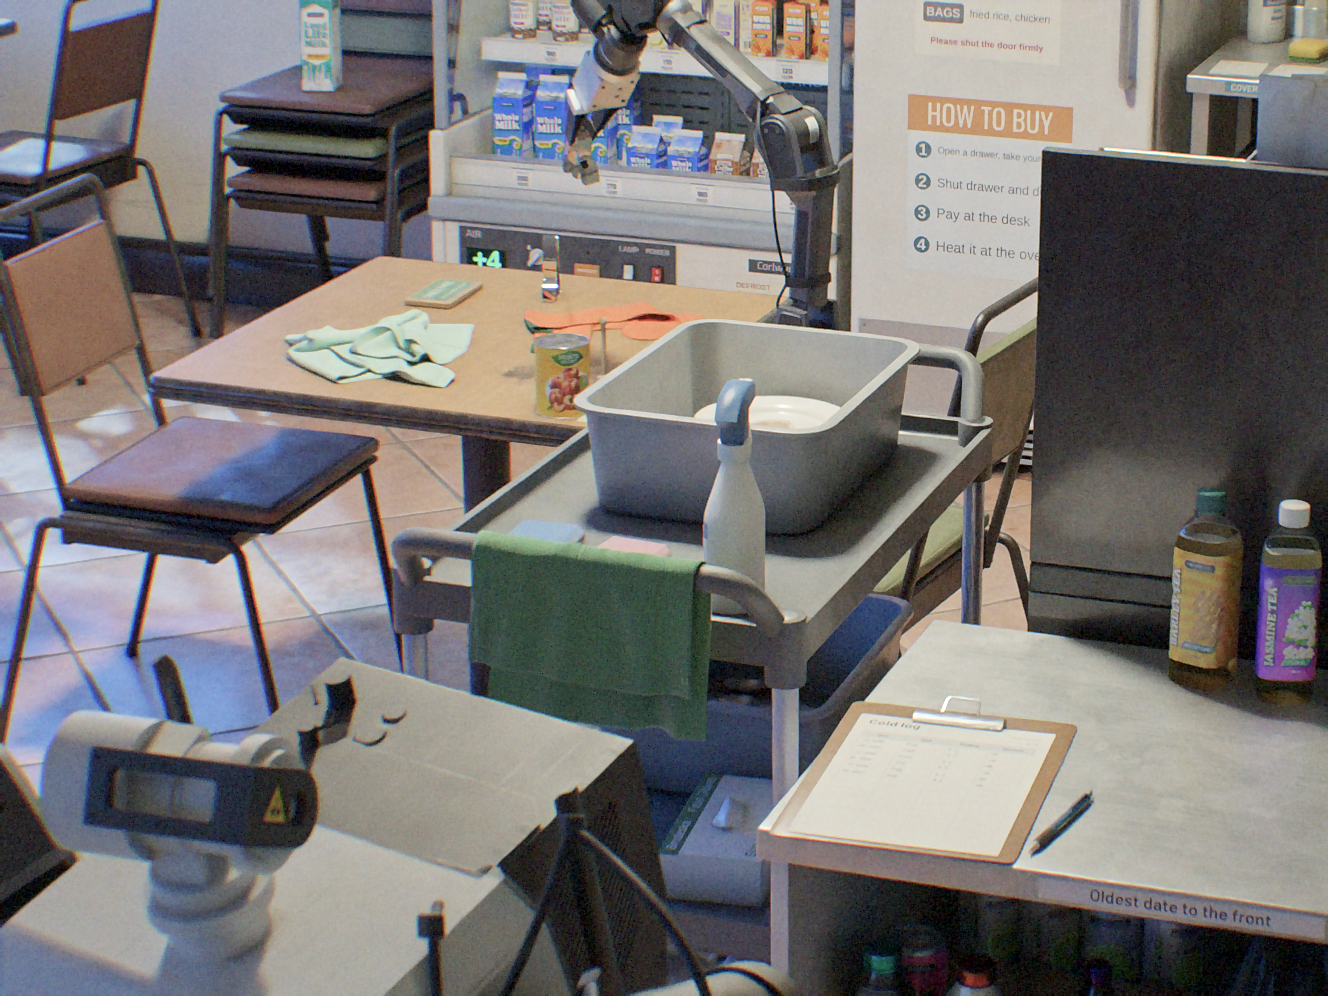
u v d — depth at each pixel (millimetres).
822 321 3936
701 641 2927
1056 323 3069
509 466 4459
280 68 7014
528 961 1361
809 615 2962
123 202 7247
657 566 2882
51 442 4480
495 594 2936
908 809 2705
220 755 1298
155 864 1321
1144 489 3093
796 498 3234
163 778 1291
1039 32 5711
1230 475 3061
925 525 3328
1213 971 3055
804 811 2695
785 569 3155
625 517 3300
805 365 3581
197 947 1332
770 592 3088
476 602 2947
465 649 5100
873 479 3448
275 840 1281
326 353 4239
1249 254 2989
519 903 1370
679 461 3254
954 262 5894
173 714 1491
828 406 3549
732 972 1347
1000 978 3044
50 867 1434
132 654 5013
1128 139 5720
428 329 4413
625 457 3272
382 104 6352
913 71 5807
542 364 4000
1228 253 2995
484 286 4668
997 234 5851
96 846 1309
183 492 4444
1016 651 3093
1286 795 2761
